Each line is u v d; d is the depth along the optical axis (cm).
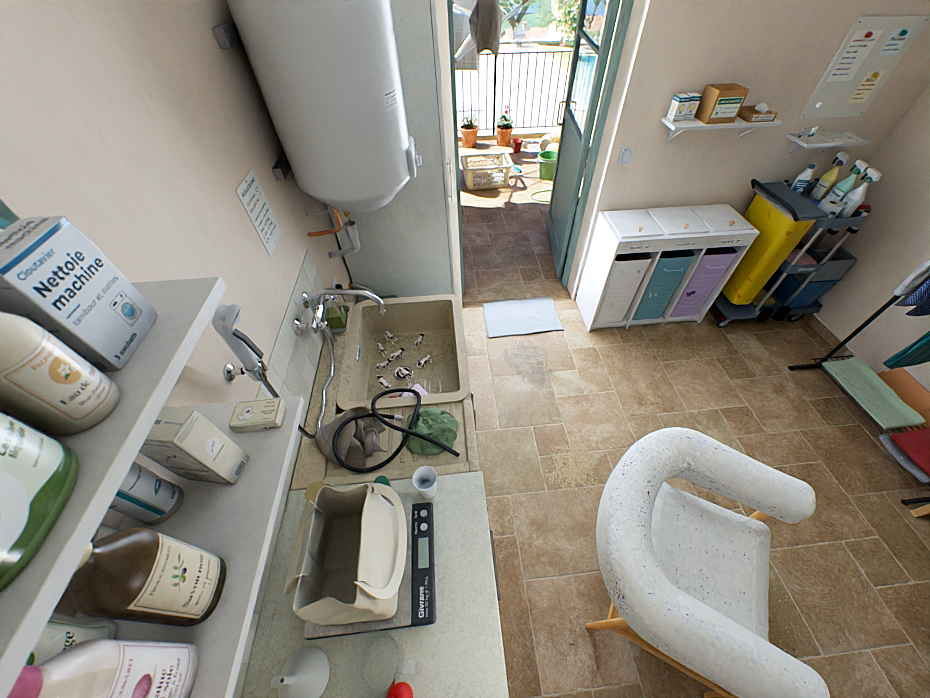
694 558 137.9
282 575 98.5
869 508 195.3
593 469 210.4
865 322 223.5
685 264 241.6
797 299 267.3
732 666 99.3
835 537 186.2
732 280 263.8
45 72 52.6
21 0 50.2
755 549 139.1
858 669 153.1
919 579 174.0
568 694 148.7
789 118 212.1
